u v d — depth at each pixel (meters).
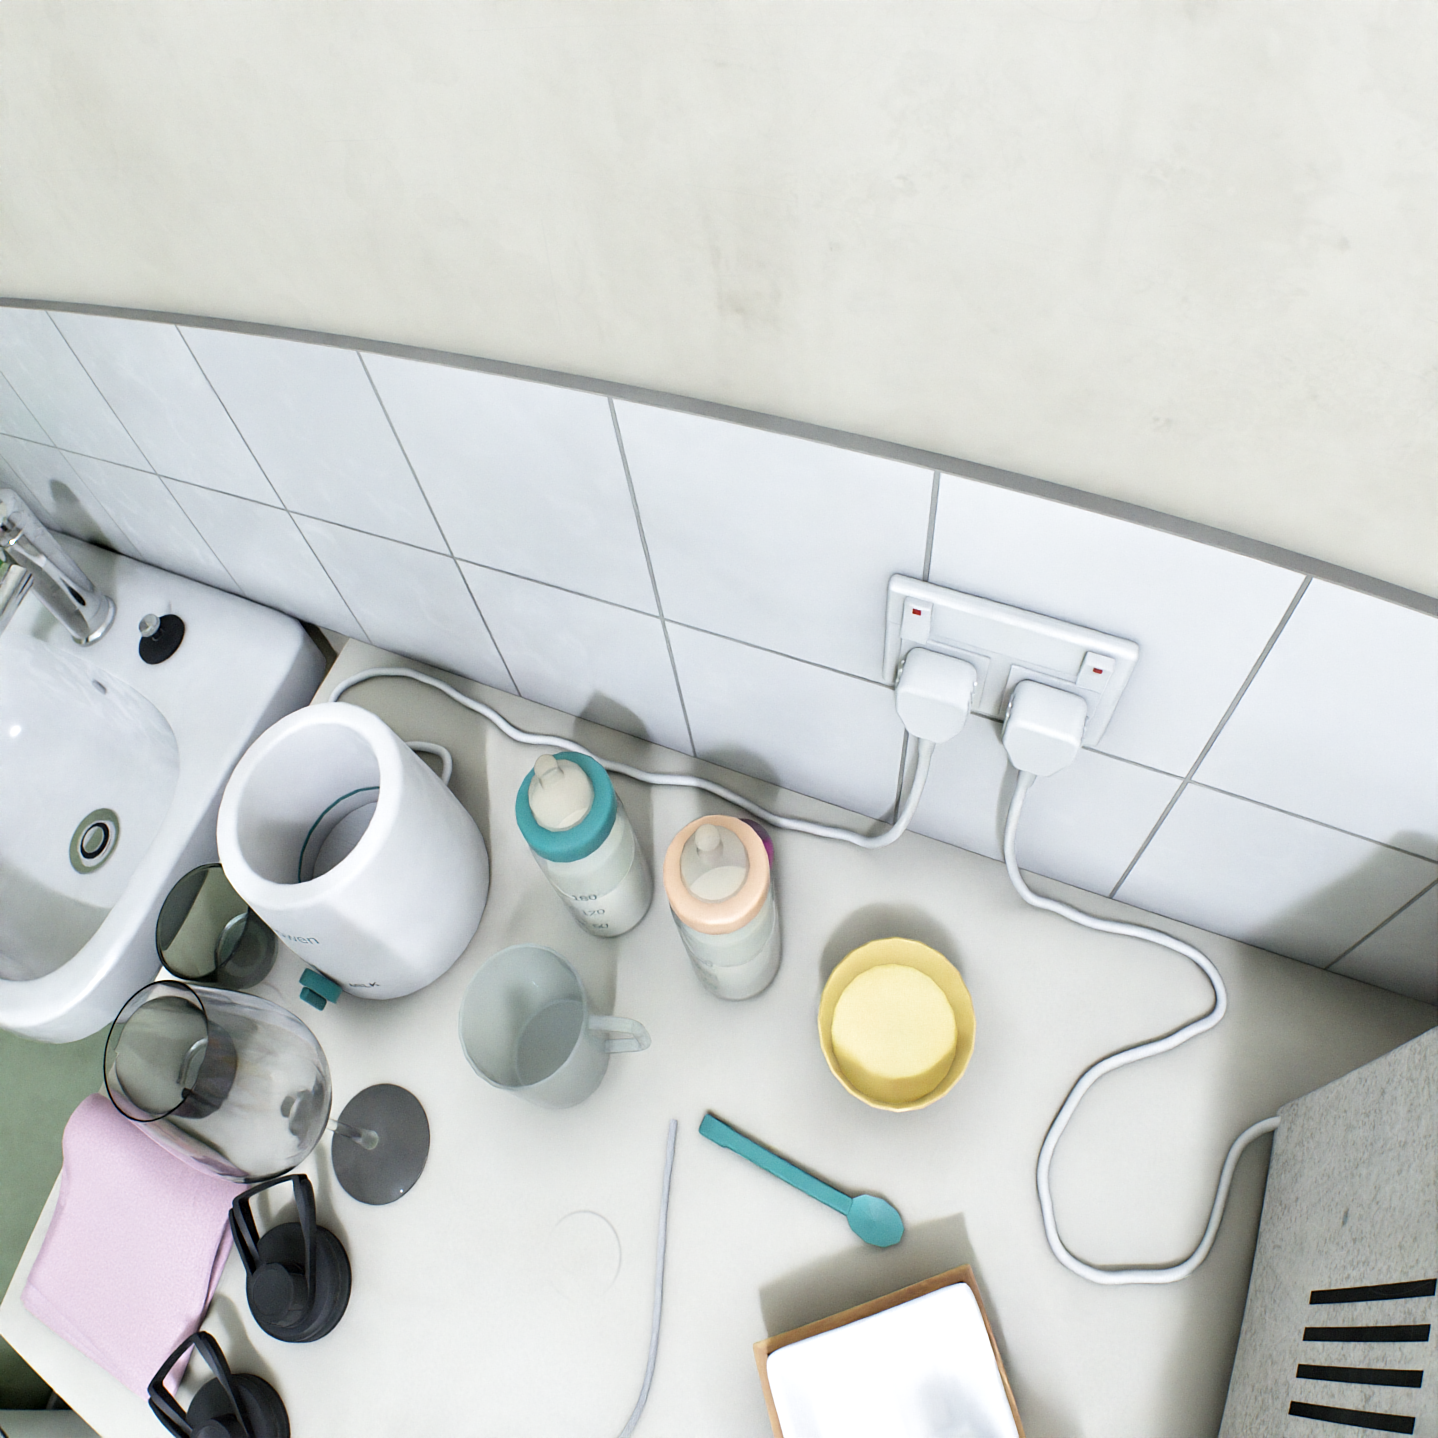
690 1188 0.513
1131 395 0.297
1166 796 0.455
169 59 0.330
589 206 0.325
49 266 0.488
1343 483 0.283
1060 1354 0.447
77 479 0.720
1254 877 0.479
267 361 0.470
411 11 0.282
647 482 0.429
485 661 0.664
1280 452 0.287
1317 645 0.334
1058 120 0.236
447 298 0.393
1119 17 0.207
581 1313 0.485
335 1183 0.532
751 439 0.379
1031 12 0.215
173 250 0.435
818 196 0.287
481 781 0.658
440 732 0.683
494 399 0.424
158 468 0.634
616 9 0.259
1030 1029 0.534
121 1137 0.530
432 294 0.394
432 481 0.502
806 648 0.485
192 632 0.751
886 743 0.528
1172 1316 0.447
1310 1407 0.326
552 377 0.402
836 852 0.603
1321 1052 0.501
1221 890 0.503
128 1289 0.499
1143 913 0.558
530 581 0.546
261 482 0.585
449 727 0.684
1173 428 0.299
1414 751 0.351
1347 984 0.518
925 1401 0.427
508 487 0.478
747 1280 0.486
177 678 0.728
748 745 0.600
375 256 0.387
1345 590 0.307
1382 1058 0.373
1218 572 0.329
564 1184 0.521
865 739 0.534
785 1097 0.532
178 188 0.394
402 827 0.505
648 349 0.373
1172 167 0.232
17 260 0.496
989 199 0.264
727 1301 0.482
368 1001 0.587
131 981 0.631
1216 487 0.310
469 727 0.682
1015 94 0.235
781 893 0.594
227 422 0.540
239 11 0.301
